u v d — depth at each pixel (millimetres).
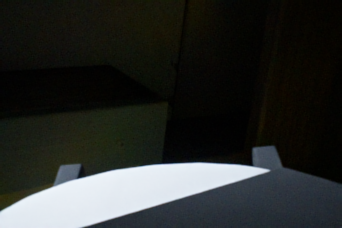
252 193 55
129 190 62
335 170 513
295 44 458
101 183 65
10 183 367
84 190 65
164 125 421
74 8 455
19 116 354
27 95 392
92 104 389
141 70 515
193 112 571
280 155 501
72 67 469
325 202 54
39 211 63
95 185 65
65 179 96
